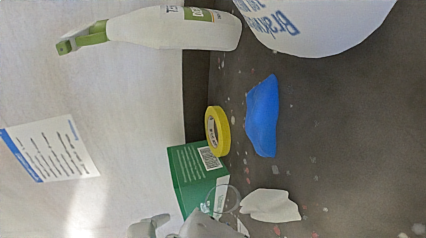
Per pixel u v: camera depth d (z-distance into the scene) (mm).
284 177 161
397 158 53
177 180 287
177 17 145
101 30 128
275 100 152
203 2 251
